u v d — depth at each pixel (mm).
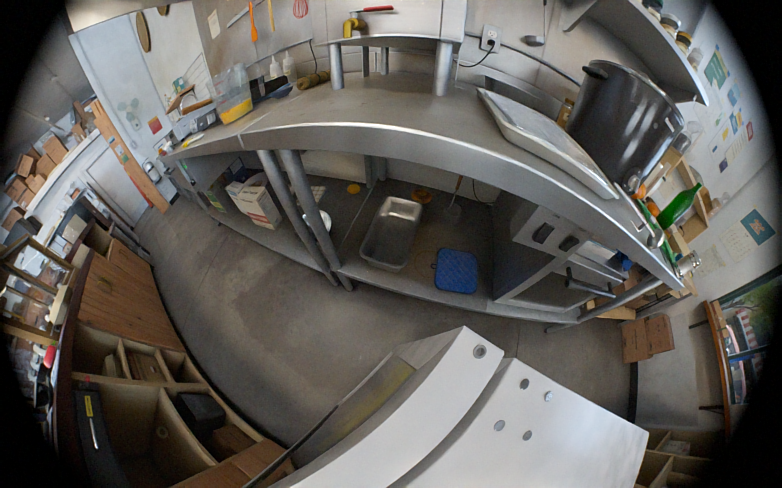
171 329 503
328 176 1236
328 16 138
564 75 253
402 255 755
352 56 515
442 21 127
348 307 915
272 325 816
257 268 1012
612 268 258
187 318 691
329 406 589
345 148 191
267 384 603
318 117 183
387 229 829
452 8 101
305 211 430
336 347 788
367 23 152
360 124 162
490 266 724
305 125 175
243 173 1165
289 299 917
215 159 598
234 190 804
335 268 702
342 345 796
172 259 959
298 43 446
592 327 660
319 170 1210
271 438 383
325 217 911
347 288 904
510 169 144
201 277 914
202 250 1058
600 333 601
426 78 441
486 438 50
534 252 415
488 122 193
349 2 114
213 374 527
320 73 381
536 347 708
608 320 634
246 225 942
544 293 542
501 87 298
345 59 531
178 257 984
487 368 82
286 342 772
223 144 229
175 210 1408
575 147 170
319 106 217
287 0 226
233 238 1143
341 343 802
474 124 178
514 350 728
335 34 173
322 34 172
